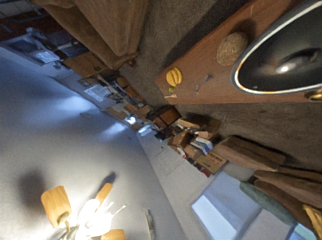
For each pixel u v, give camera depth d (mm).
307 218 847
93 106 4427
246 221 1216
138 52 1161
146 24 789
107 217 622
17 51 1921
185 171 2218
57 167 921
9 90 1372
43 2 652
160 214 1372
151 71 1364
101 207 891
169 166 2580
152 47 958
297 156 855
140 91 2691
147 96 2623
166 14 625
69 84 4191
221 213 1383
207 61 442
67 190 816
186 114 1801
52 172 853
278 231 1045
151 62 1188
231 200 1447
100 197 860
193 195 1717
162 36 779
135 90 2963
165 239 1079
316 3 132
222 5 440
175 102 1067
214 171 1654
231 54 310
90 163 1265
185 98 849
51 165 898
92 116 3043
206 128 1314
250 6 247
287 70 183
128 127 6562
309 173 812
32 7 1534
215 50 383
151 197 1569
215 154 1885
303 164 885
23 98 1438
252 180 1349
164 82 867
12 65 2136
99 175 1199
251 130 979
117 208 993
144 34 890
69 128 1608
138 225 996
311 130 612
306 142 697
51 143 1106
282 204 965
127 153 2457
